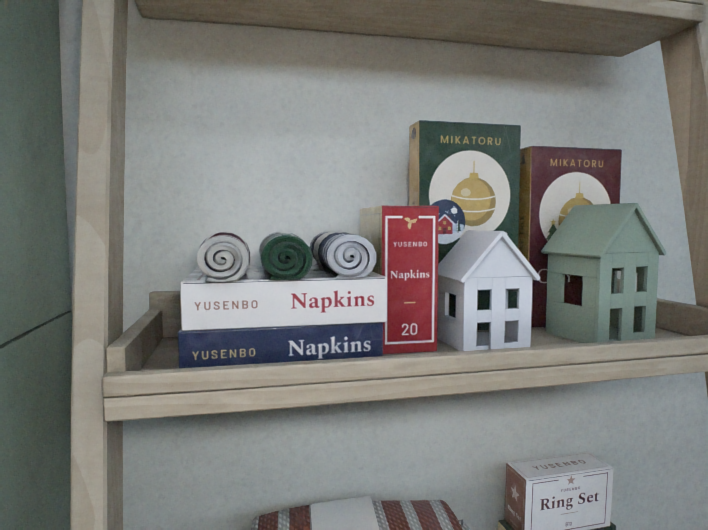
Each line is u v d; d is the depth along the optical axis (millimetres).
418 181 486
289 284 363
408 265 418
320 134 528
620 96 603
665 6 458
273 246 358
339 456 562
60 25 466
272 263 357
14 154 357
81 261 332
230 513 541
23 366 365
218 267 351
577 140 595
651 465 660
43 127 411
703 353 415
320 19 471
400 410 574
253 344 361
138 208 495
